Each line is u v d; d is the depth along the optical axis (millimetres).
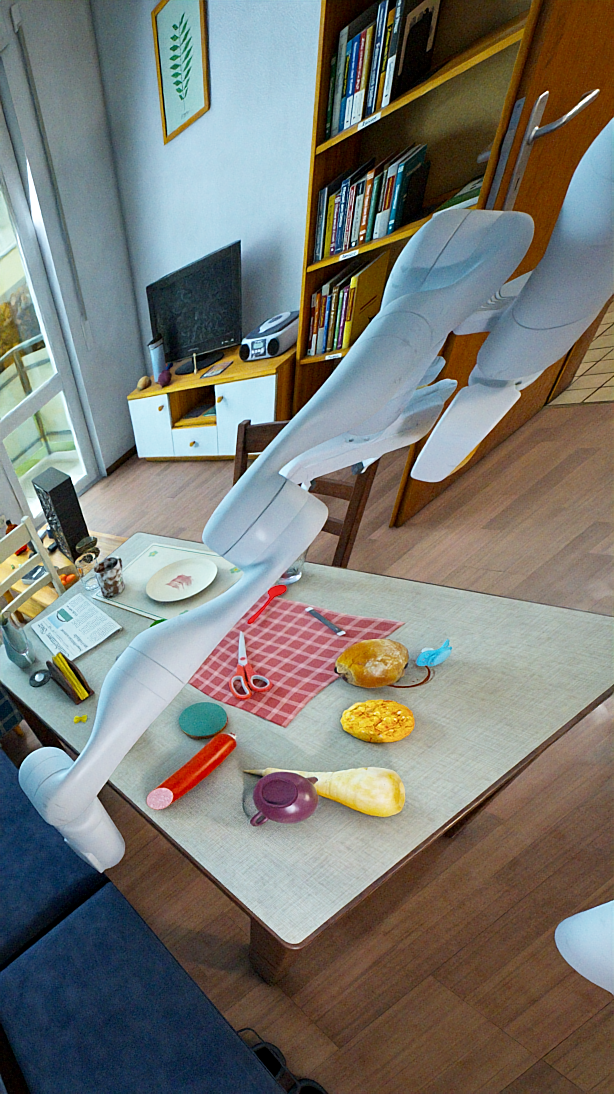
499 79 1345
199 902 1285
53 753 576
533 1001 871
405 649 683
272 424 1091
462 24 1333
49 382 2927
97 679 1065
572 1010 841
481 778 573
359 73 1414
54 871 1133
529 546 1422
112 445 3324
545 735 566
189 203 2226
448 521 1632
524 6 1244
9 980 1023
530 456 1621
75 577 1926
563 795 1028
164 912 1317
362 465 656
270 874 629
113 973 919
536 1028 850
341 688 741
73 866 1118
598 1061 794
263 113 1806
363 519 1848
